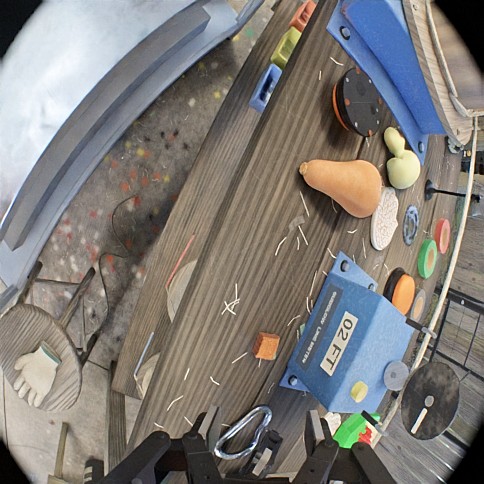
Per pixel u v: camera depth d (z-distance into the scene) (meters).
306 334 0.361
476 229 1.963
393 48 0.293
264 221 0.317
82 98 0.324
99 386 1.040
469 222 2.075
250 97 0.884
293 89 0.301
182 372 0.311
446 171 0.499
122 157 0.932
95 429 1.058
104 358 1.033
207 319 0.312
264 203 0.313
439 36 0.228
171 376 0.307
